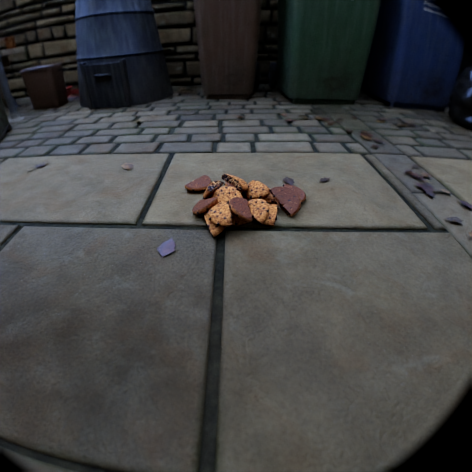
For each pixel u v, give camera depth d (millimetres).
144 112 1602
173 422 312
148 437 297
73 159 1028
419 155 980
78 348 396
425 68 1439
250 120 1377
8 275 526
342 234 599
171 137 1195
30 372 361
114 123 1458
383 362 358
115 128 1367
